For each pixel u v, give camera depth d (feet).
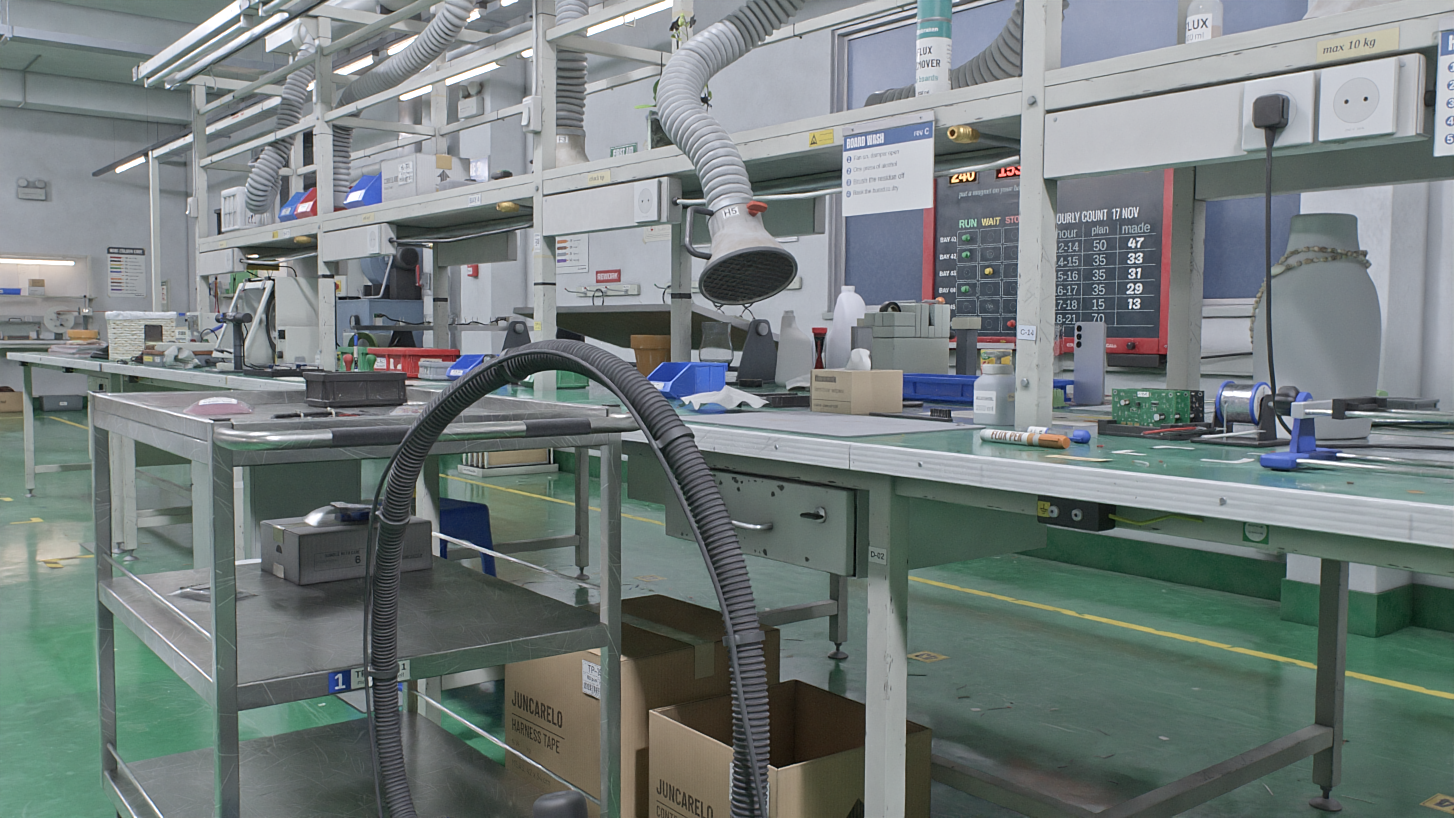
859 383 6.856
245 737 9.110
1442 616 12.663
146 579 6.930
